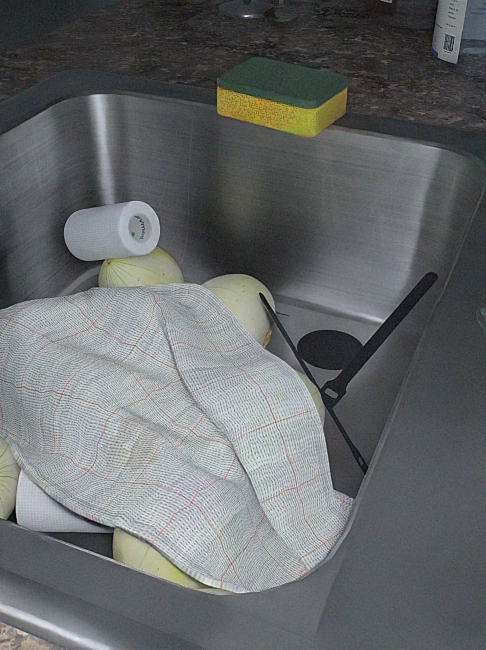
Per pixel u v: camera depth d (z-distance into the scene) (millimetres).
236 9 949
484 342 424
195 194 750
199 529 451
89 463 514
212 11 968
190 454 529
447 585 299
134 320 601
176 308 614
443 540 316
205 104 706
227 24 922
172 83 743
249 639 279
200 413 556
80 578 299
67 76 756
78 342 599
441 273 678
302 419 535
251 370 556
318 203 706
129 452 503
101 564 304
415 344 712
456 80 776
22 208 691
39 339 583
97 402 527
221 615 287
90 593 293
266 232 740
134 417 526
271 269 756
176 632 281
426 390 391
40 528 517
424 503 332
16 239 691
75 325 609
